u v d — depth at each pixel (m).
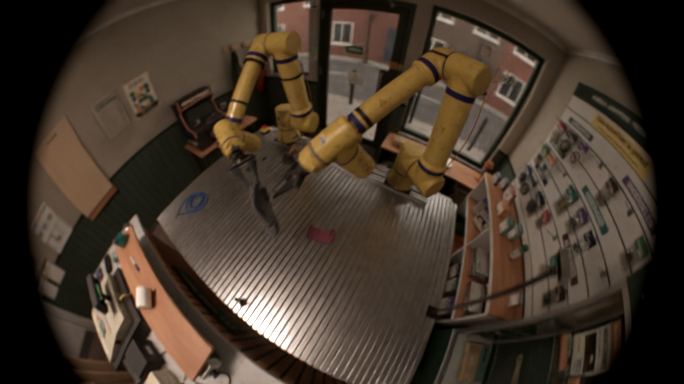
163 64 0.908
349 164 0.581
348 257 0.912
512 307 0.682
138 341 0.319
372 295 0.803
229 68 1.696
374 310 0.770
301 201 1.108
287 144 1.362
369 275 0.874
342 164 0.581
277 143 1.430
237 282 0.779
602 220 0.266
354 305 0.780
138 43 0.506
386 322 0.727
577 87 0.368
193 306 0.575
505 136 1.440
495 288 0.763
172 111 1.328
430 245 0.984
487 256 1.172
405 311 0.759
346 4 1.156
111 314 0.284
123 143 0.910
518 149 1.315
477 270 1.100
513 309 0.673
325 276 0.855
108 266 0.508
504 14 0.553
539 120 0.958
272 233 0.720
